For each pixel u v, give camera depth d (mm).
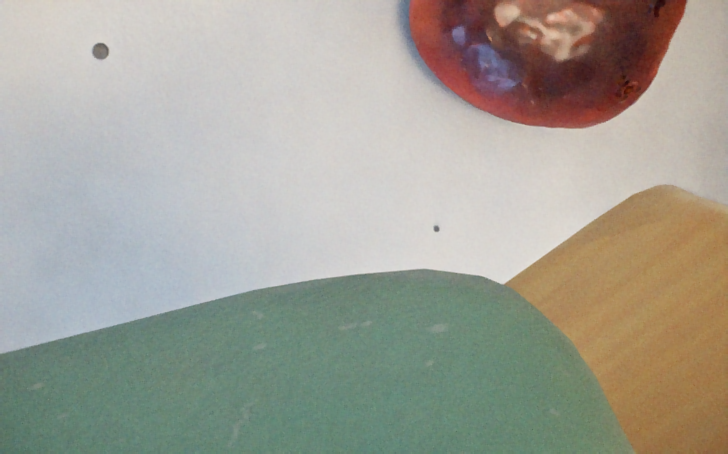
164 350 53
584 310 69
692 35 340
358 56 332
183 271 332
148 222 330
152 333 54
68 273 329
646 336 64
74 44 326
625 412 61
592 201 340
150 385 51
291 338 51
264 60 330
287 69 331
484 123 336
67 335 330
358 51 332
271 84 331
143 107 328
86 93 327
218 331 53
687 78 340
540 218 339
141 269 331
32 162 327
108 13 326
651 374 62
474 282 52
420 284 52
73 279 329
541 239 339
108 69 327
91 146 328
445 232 337
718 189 343
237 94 330
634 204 73
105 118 328
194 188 331
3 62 325
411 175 335
